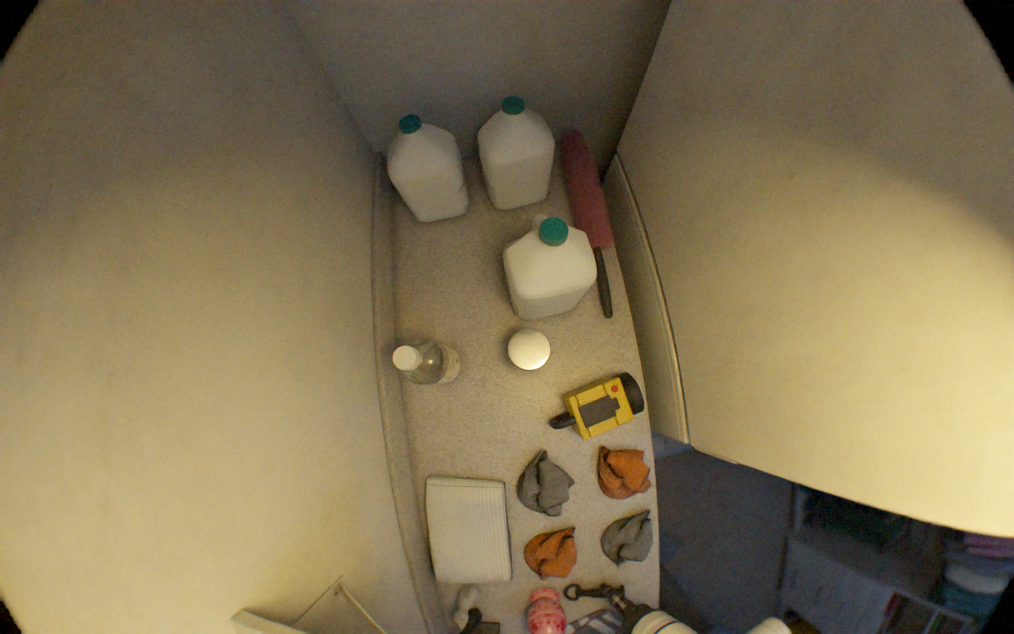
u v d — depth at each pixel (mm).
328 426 372
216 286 213
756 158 241
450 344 648
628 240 669
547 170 576
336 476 361
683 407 522
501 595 540
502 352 638
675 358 540
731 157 281
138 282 127
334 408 396
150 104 103
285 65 280
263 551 196
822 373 203
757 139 229
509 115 464
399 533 495
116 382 103
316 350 376
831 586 681
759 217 265
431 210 648
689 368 484
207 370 194
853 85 89
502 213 695
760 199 256
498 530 561
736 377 353
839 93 107
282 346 306
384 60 409
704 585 1217
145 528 92
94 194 77
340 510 346
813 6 75
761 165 237
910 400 98
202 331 193
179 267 169
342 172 485
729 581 1200
